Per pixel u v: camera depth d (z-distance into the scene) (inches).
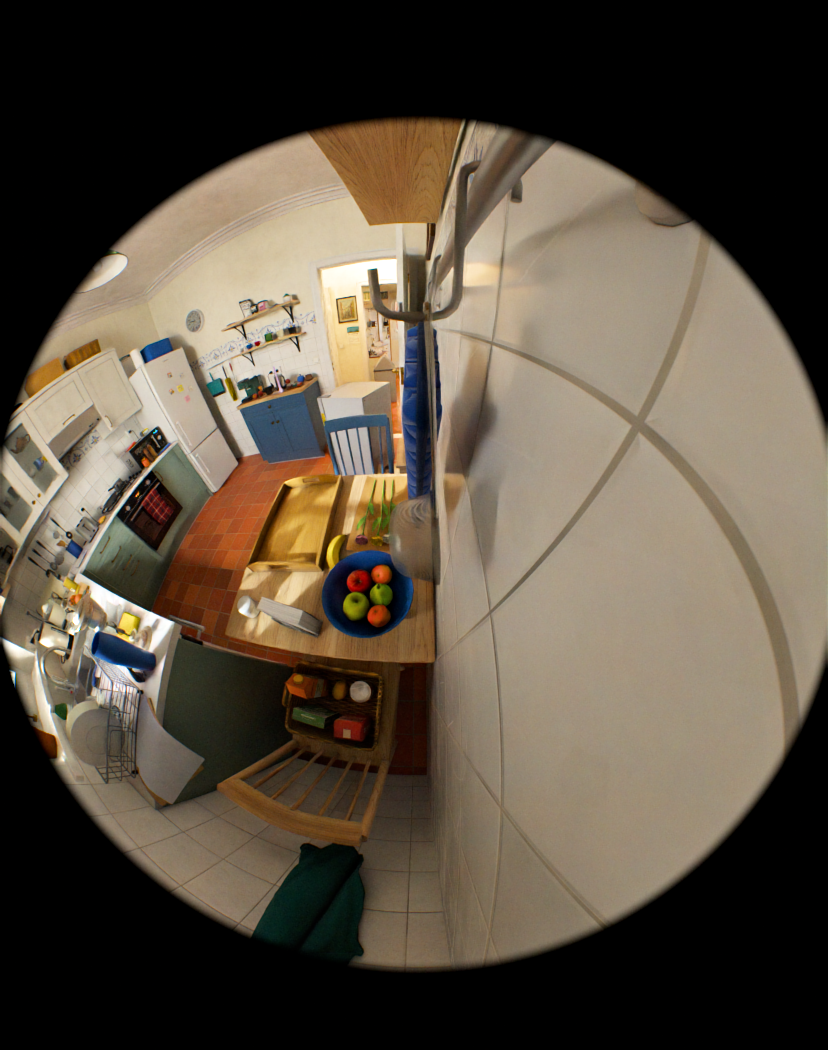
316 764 29.96
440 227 8.10
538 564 3.60
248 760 18.91
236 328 42.44
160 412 40.55
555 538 3.07
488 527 6.55
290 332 49.82
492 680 5.39
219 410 74.23
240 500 78.17
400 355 45.59
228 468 86.79
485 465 6.62
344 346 102.48
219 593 53.11
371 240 28.02
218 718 17.16
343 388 60.78
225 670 21.55
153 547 47.04
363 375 121.16
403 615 21.25
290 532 29.99
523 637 3.95
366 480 36.27
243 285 30.52
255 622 22.21
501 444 5.15
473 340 6.25
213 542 64.87
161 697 10.02
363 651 21.26
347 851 7.44
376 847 9.66
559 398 2.51
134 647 9.45
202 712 14.95
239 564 59.64
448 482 15.05
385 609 21.44
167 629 14.20
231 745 17.20
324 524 30.82
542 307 2.08
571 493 2.61
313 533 29.86
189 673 15.17
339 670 25.22
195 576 55.89
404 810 17.96
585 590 2.31
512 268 2.28
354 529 30.29
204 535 66.97
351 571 25.44
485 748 4.91
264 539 29.24
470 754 6.23
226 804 8.80
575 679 2.20
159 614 45.28
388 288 133.97
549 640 3.02
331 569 25.87
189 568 57.61
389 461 51.84
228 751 16.11
